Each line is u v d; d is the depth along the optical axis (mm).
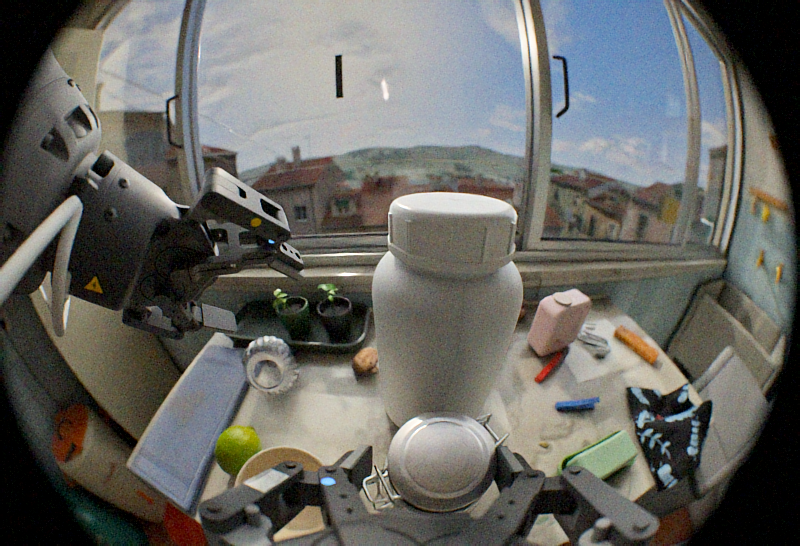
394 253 172
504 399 275
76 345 232
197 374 292
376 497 112
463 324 145
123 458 268
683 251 467
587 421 205
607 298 454
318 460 165
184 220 88
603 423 192
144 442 148
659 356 246
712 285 396
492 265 145
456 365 160
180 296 113
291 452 175
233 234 125
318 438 237
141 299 92
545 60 287
